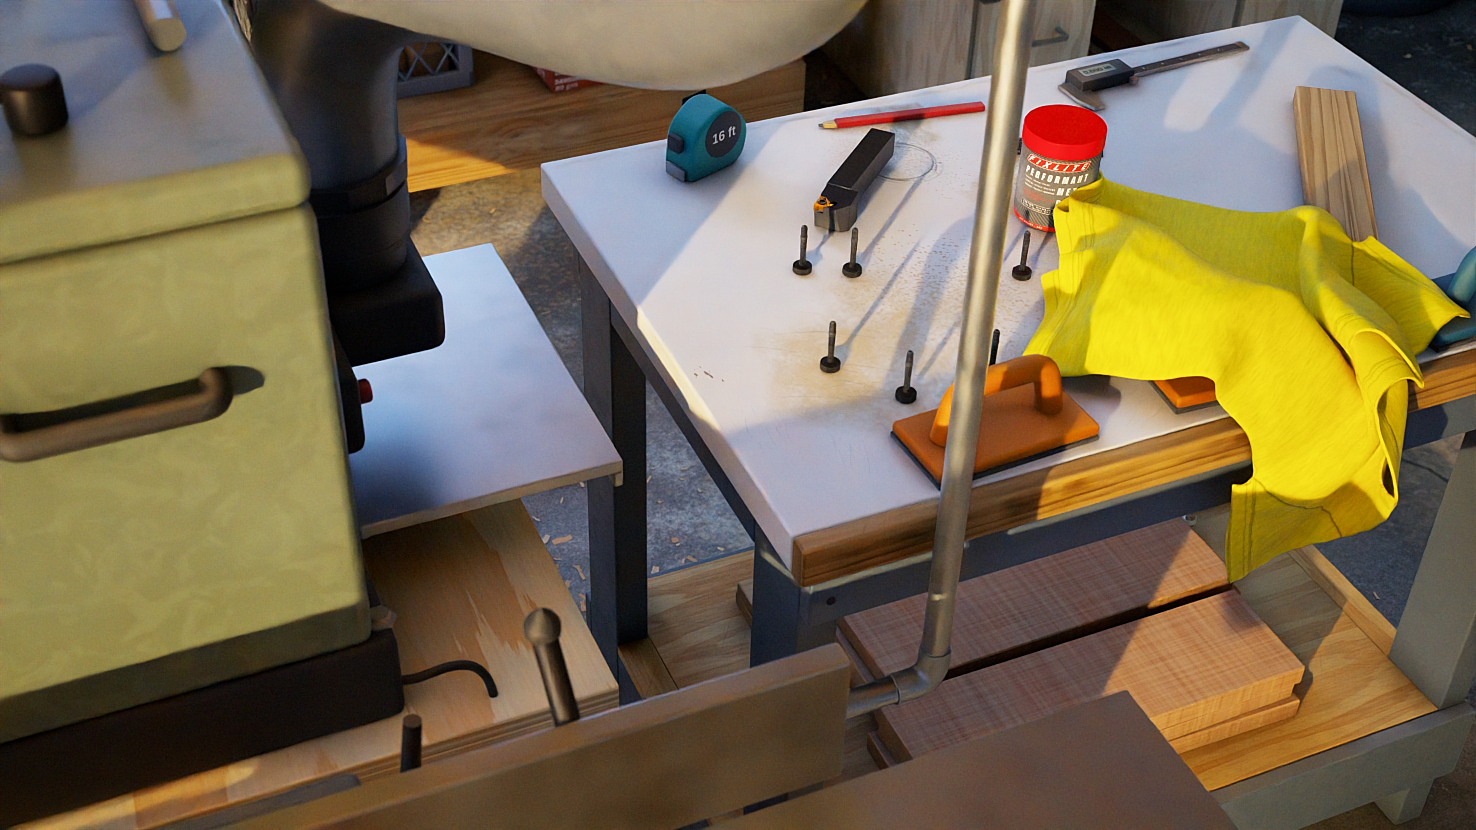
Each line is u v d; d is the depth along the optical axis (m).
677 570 2.208
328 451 1.168
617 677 2.127
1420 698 2.061
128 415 1.059
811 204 1.755
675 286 1.643
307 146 1.301
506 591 1.440
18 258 1.008
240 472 1.150
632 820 1.111
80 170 1.024
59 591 1.147
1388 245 1.725
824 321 1.607
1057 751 1.196
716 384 1.533
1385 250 1.662
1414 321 1.602
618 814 1.102
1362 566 2.523
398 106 3.032
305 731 1.304
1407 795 2.141
